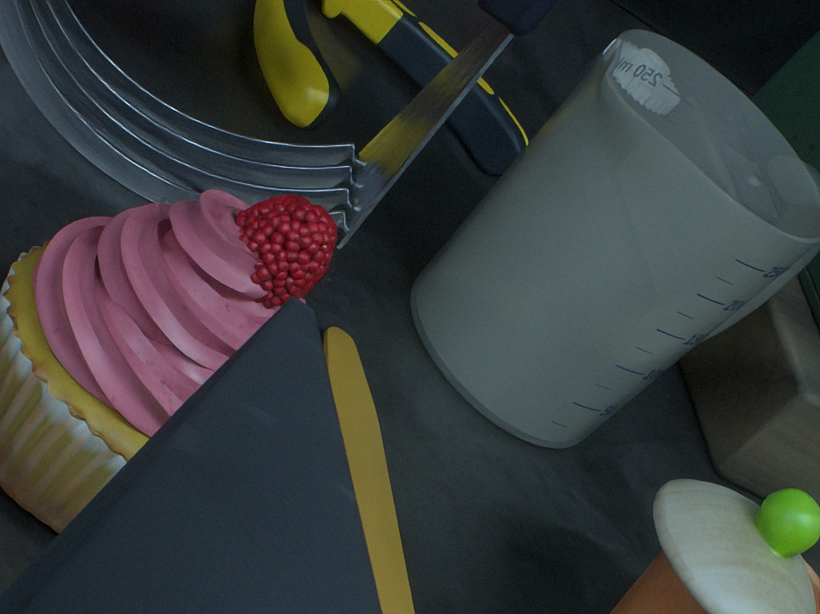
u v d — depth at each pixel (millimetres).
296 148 556
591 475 591
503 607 519
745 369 648
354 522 97
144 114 539
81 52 540
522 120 718
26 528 422
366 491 504
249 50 617
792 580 492
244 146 556
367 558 95
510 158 664
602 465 600
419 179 637
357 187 544
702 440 653
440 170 651
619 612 519
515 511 552
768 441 634
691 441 648
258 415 100
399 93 667
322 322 547
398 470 527
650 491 609
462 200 648
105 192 518
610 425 618
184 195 526
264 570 86
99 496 113
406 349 567
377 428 525
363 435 519
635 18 866
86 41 538
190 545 82
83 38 538
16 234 482
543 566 544
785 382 631
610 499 590
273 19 602
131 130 541
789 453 639
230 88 595
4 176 493
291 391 106
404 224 612
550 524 560
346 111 634
